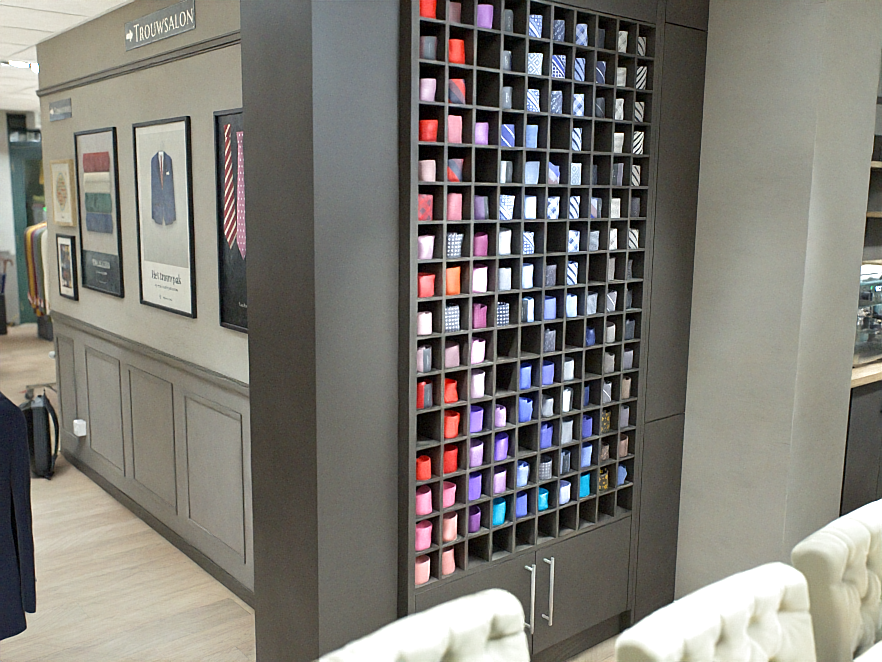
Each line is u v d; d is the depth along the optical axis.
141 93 4.048
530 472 2.944
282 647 2.667
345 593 2.522
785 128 3.015
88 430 5.149
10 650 3.262
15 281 10.803
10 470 2.452
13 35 4.974
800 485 3.199
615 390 3.171
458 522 2.760
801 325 3.044
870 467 4.314
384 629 1.492
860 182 3.189
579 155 2.923
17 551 2.588
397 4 2.369
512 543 2.889
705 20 3.193
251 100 2.495
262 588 2.737
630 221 3.179
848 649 1.868
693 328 3.382
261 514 2.694
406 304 2.484
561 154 2.843
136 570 3.959
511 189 2.736
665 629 1.510
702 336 3.354
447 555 2.718
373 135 2.375
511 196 2.722
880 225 5.335
